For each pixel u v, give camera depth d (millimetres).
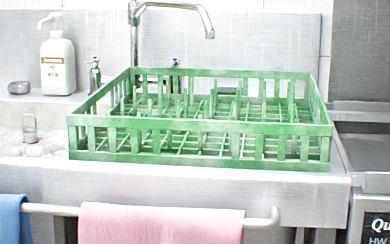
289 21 1552
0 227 975
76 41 1644
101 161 1063
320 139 1142
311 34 1554
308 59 1574
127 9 1517
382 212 927
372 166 1338
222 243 919
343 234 1020
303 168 1017
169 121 1024
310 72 1459
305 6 1558
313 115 1314
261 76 1477
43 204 975
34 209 969
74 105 1534
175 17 1589
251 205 983
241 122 1008
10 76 1700
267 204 979
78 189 1017
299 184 962
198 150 1112
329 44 1578
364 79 1524
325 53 1587
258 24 1565
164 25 1599
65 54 1559
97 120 1041
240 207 987
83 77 1671
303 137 1001
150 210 942
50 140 1440
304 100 1480
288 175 968
